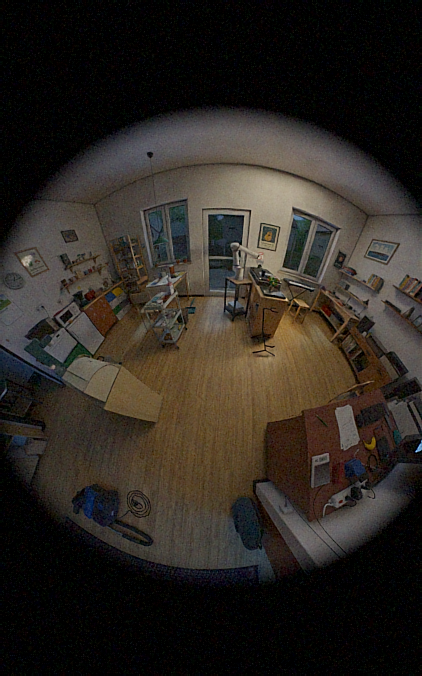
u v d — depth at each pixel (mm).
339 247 1238
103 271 1612
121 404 570
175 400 1238
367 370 1053
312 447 379
